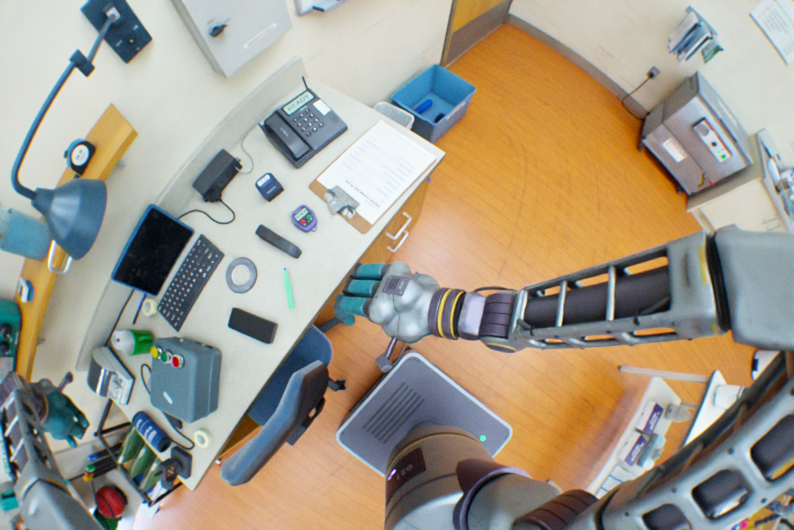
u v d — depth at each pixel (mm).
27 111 148
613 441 1359
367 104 1349
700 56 916
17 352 233
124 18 219
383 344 1425
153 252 628
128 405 625
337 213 757
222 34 426
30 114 159
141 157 514
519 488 390
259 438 528
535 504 347
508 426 1109
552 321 292
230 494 1222
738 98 861
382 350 1420
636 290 196
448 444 686
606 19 1297
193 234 726
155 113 473
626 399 1408
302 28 668
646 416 1059
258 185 680
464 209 1560
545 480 1314
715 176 1238
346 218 753
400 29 1051
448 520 431
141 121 450
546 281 310
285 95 823
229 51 480
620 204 1629
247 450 525
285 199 759
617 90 1791
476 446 705
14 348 219
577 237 1567
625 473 1033
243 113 726
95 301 567
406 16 999
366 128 806
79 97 256
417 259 1503
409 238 1520
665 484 132
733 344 1501
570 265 1535
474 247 1526
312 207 758
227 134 728
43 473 87
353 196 763
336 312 540
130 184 526
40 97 162
